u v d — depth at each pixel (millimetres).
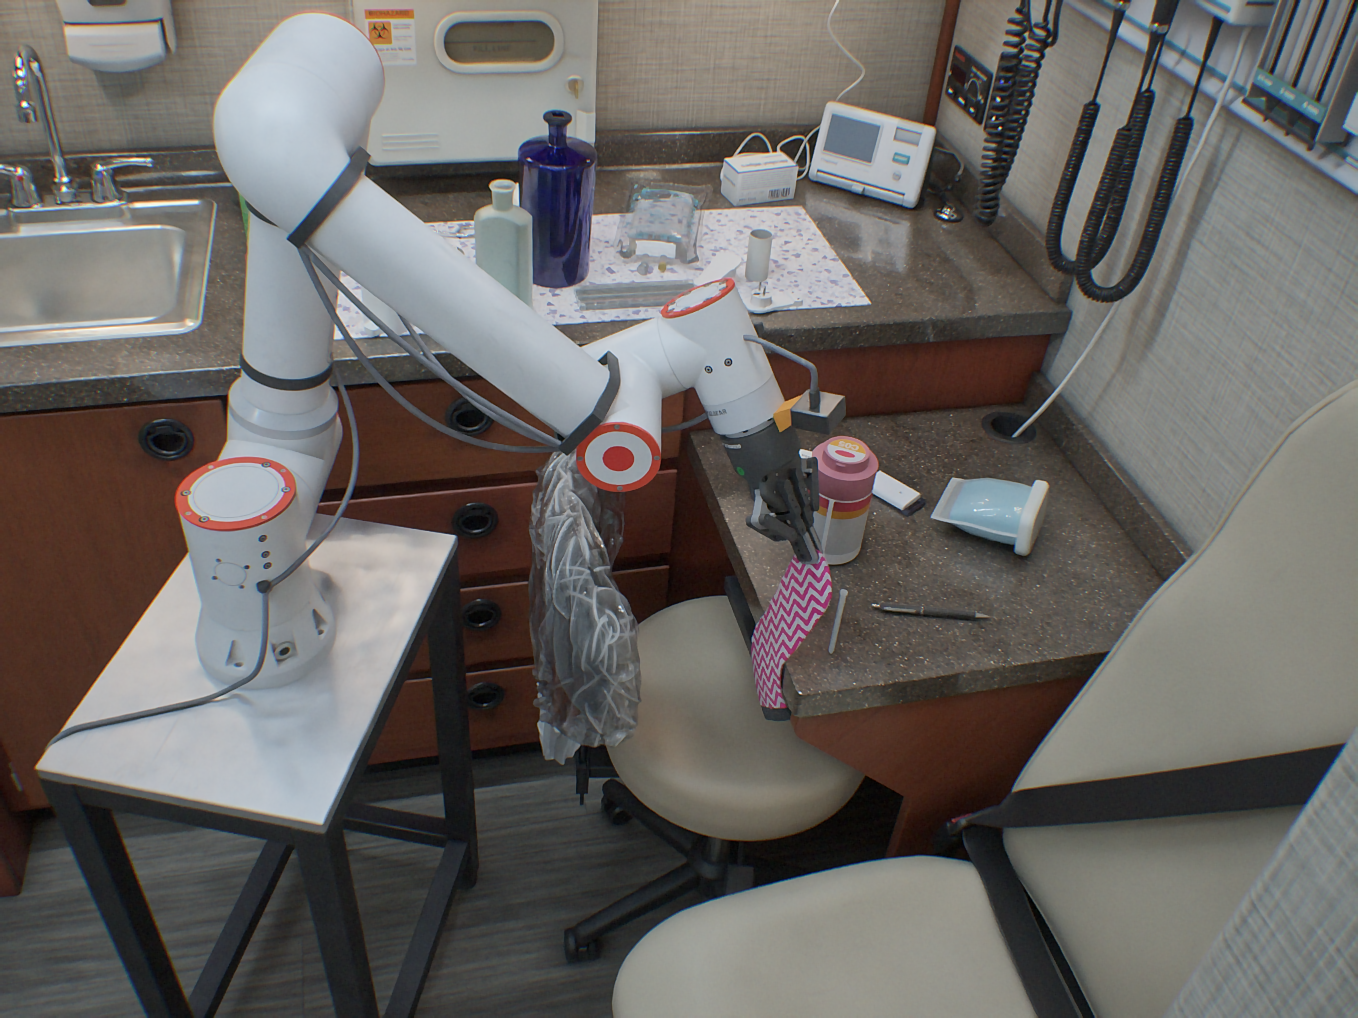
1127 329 1552
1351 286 1176
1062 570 1501
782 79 1924
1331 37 1103
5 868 1798
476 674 1867
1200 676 1157
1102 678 1266
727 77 1900
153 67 1686
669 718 1543
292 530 1201
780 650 1352
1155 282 1484
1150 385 1516
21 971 1748
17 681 1659
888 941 1367
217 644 1248
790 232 1789
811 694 1312
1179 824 1180
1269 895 431
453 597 1506
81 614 1612
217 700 1250
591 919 1779
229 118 954
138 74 1687
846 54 1922
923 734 1428
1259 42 1236
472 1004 1764
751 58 1889
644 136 1910
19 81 1477
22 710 1695
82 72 1666
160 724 1220
